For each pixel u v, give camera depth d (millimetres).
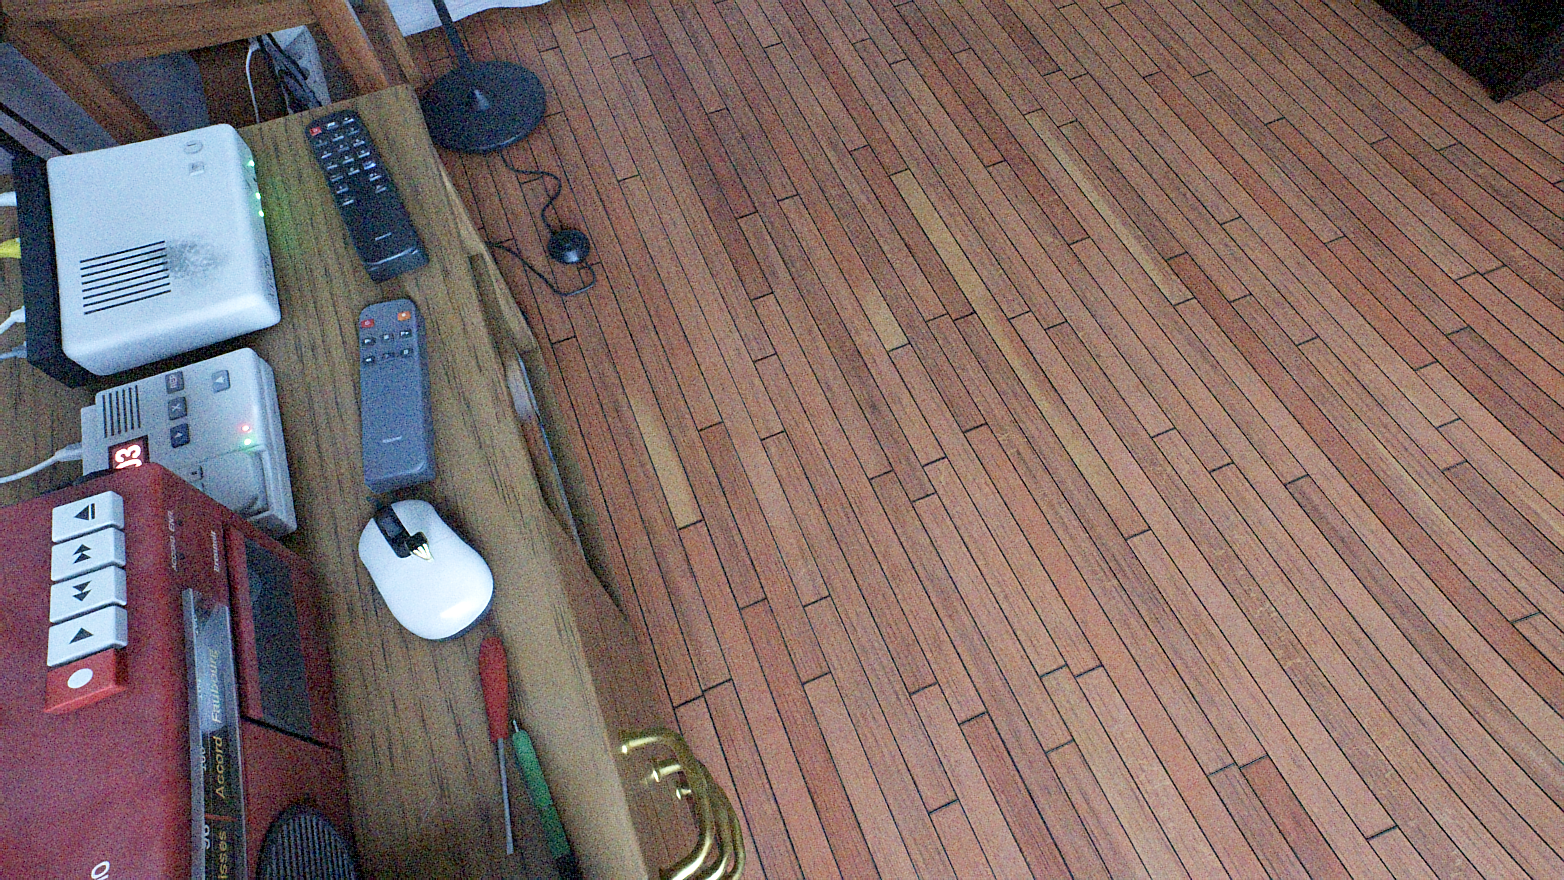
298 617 558
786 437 1286
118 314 678
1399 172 1493
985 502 1225
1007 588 1164
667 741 632
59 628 423
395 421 650
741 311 1401
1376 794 1036
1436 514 1198
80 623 424
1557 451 1238
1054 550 1188
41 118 1047
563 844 520
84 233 717
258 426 635
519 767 541
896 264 1438
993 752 1066
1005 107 1603
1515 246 1408
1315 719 1076
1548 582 1152
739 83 1657
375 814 540
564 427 1135
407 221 744
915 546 1196
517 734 551
